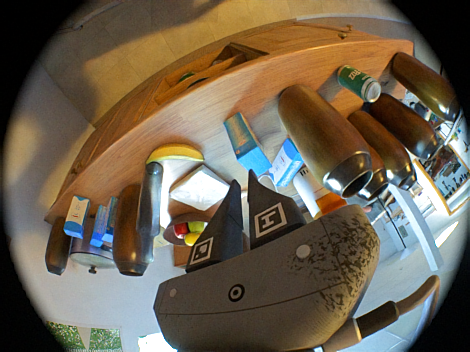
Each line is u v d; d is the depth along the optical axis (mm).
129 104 769
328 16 746
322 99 292
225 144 465
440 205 2298
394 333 631
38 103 485
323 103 279
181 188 527
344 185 227
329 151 234
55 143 658
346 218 55
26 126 406
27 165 423
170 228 711
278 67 317
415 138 281
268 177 627
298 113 300
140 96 766
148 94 667
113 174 436
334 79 353
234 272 69
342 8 664
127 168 437
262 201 108
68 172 717
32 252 345
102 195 488
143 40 730
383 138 353
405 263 2490
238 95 358
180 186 523
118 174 442
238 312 51
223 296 61
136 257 364
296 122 304
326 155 238
